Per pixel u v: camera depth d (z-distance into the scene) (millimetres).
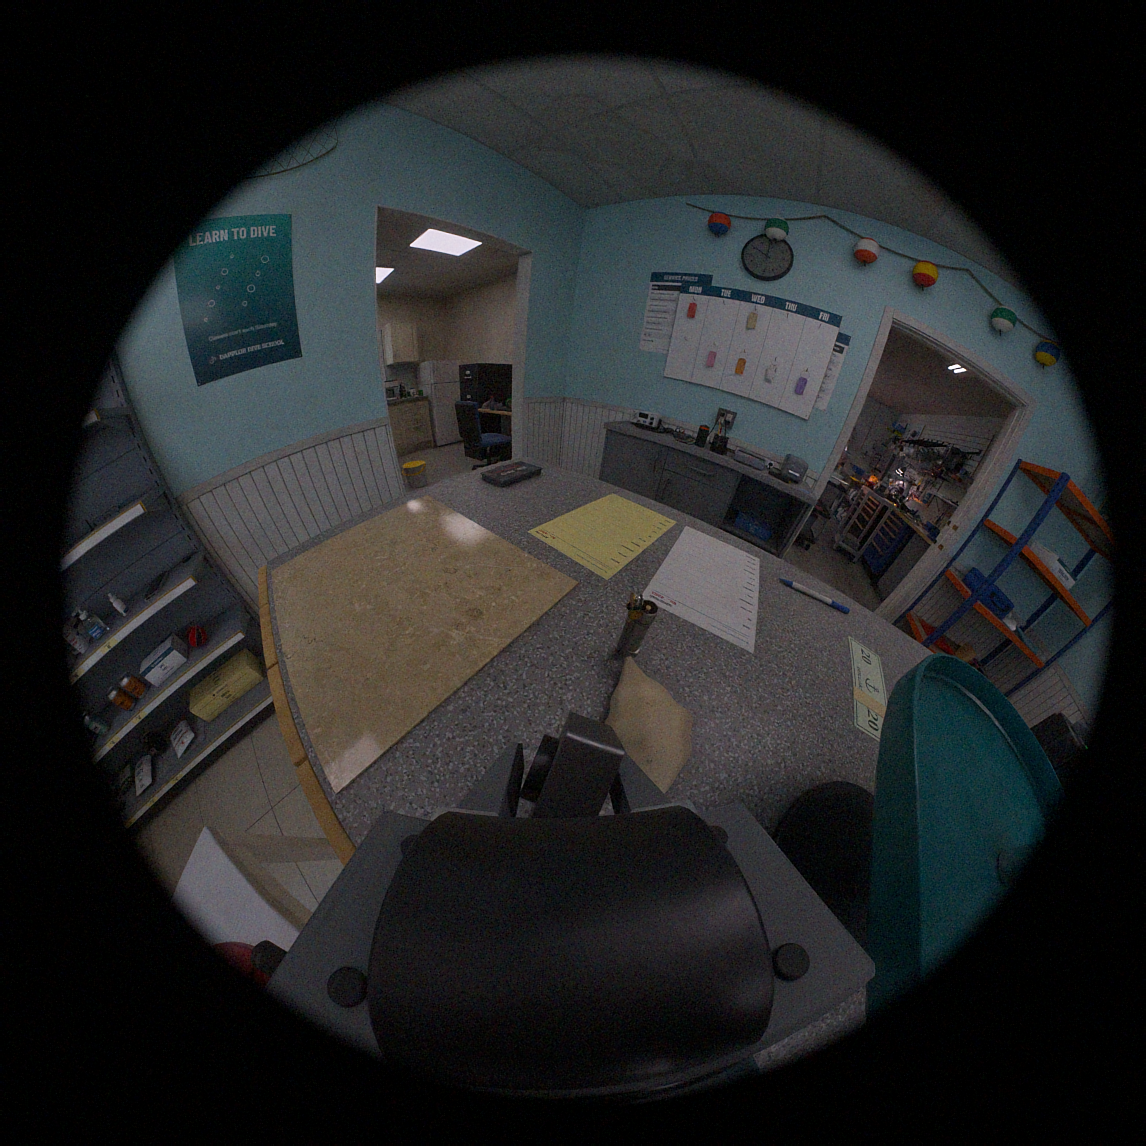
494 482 469
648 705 154
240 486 542
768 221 503
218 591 538
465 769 141
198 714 383
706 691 207
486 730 164
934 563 904
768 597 315
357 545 290
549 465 585
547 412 1914
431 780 130
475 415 2217
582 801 77
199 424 301
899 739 53
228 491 501
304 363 546
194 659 385
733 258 786
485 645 214
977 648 768
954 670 79
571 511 417
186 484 332
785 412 1171
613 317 1377
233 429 429
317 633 185
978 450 1008
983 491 539
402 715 155
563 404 2005
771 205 459
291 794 502
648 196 690
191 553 400
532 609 252
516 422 1794
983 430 902
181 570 343
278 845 111
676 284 1047
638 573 318
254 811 373
